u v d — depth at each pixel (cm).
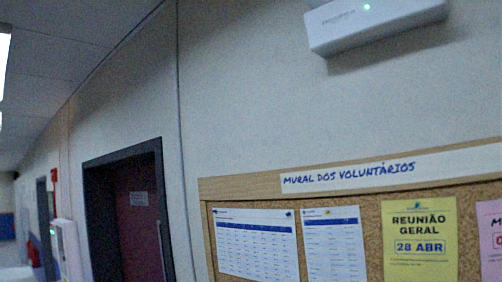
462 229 41.9
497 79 40.6
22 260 546.8
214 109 88.0
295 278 63.5
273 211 69.2
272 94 73.6
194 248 91.6
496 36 40.5
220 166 84.9
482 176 40.1
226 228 79.6
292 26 70.6
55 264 267.5
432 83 48.5
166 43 110.6
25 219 443.0
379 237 51.9
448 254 42.8
